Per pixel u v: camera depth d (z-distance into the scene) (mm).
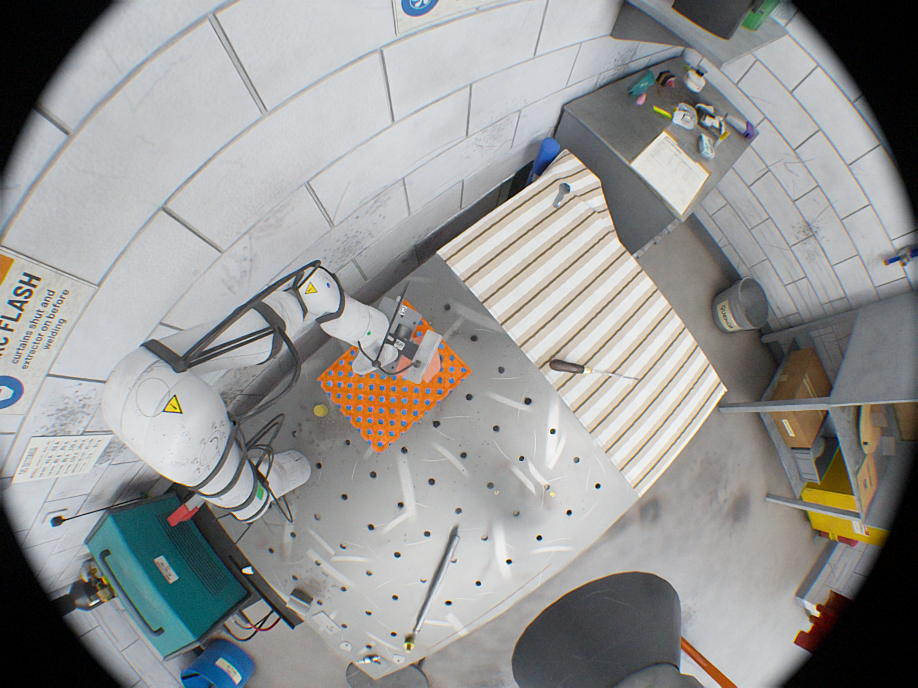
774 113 891
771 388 1445
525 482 849
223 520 809
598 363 898
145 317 506
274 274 765
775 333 1669
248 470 406
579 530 828
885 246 695
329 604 780
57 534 581
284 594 778
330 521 823
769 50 691
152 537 753
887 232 659
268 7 246
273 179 527
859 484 816
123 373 196
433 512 834
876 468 828
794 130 853
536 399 882
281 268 769
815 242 1090
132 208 332
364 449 856
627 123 965
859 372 785
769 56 712
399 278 1390
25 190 165
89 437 534
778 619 1434
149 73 208
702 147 938
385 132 627
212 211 473
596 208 1030
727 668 1378
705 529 1613
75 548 740
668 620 296
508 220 954
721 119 964
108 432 602
